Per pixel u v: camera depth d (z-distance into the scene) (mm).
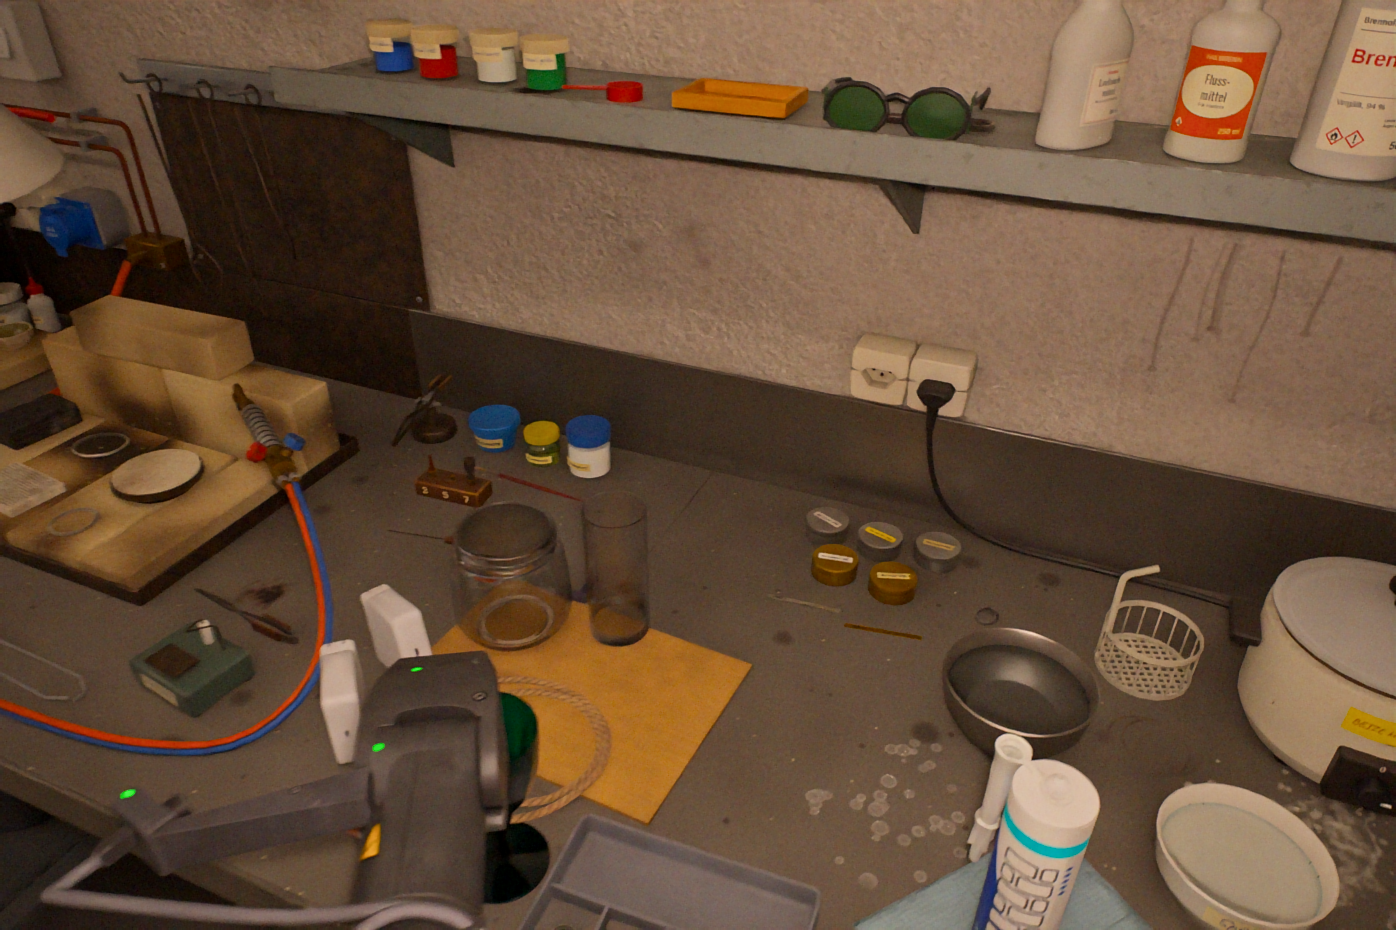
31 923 1692
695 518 1185
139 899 478
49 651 980
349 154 1261
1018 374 1051
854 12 939
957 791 845
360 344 1421
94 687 939
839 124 826
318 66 1220
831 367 1138
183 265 1491
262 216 1377
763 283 1120
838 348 1122
